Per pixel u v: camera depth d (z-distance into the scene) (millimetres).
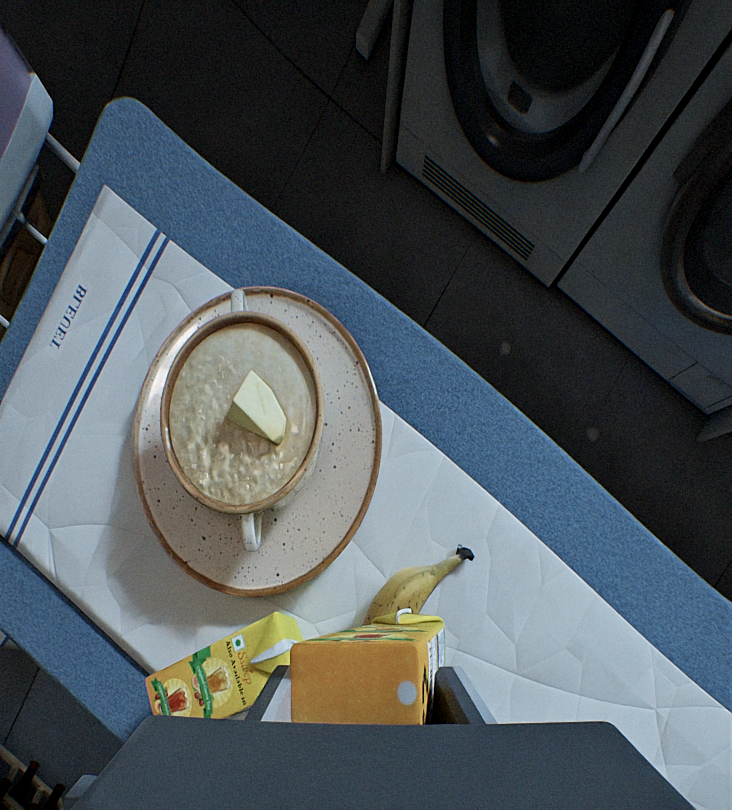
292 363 244
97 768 1300
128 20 1180
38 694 1296
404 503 298
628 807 50
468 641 301
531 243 1074
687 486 1178
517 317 1175
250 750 65
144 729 70
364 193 1175
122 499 306
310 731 70
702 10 664
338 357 281
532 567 296
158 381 286
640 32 669
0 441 307
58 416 304
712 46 678
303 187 1181
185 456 249
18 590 316
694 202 780
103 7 1181
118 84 1189
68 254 301
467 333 1184
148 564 307
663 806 50
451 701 109
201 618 307
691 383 1106
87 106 1196
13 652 1293
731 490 1174
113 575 308
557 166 846
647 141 778
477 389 294
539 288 1168
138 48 1182
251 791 56
